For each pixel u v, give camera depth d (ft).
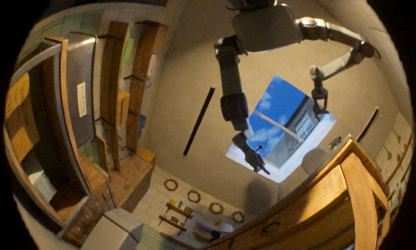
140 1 5.829
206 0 5.274
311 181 1.854
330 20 3.835
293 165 8.643
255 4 1.490
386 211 0.941
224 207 11.178
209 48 6.509
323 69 2.374
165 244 7.859
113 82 3.887
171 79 7.879
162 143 10.475
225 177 10.258
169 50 7.070
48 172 2.799
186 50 6.850
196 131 8.891
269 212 2.478
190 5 5.573
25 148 1.055
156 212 9.304
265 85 6.606
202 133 9.014
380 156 5.000
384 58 2.073
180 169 11.262
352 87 4.931
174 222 8.645
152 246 7.437
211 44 6.385
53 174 2.909
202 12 5.655
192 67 7.222
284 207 2.223
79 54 1.566
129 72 5.300
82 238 3.140
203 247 4.556
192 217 9.519
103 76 3.895
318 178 1.753
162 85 8.220
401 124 2.886
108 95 4.220
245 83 6.862
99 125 5.040
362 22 1.843
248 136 3.117
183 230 8.836
